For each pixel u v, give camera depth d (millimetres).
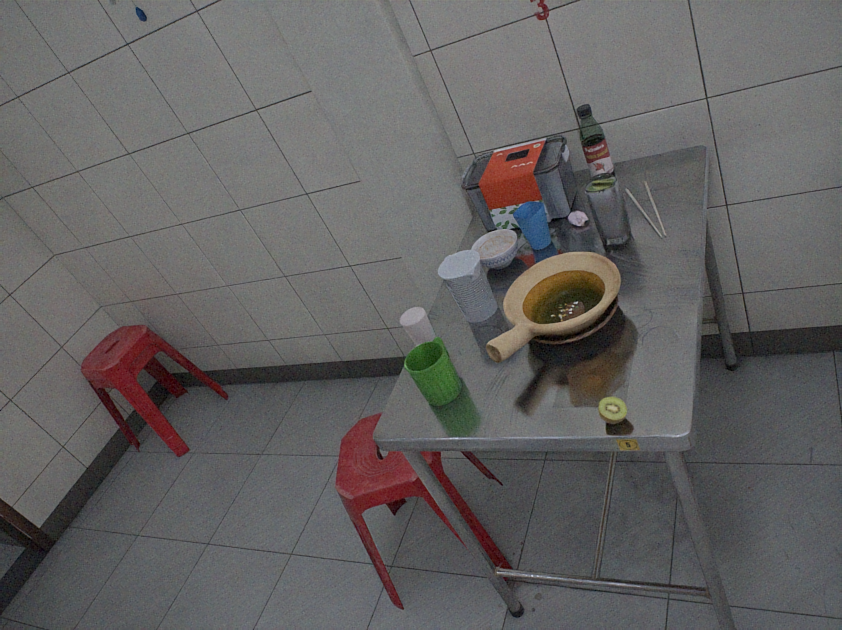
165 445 2993
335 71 1743
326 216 2197
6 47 2140
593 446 1093
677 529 1704
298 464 2515
